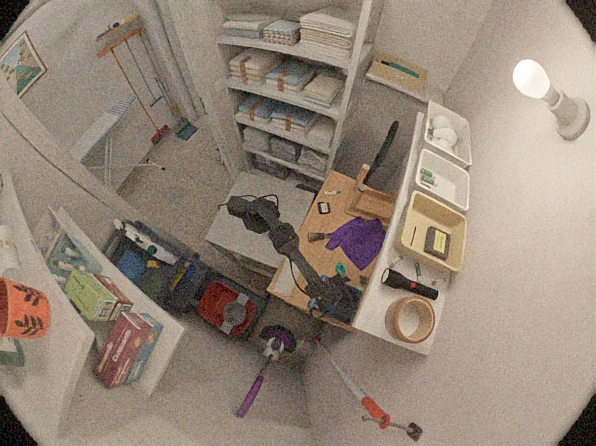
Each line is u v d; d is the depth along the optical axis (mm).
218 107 1337
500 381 170
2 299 122
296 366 1541
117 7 990
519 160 306
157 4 1203
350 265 1004
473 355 249
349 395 582
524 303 201
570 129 158
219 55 1048
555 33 146
